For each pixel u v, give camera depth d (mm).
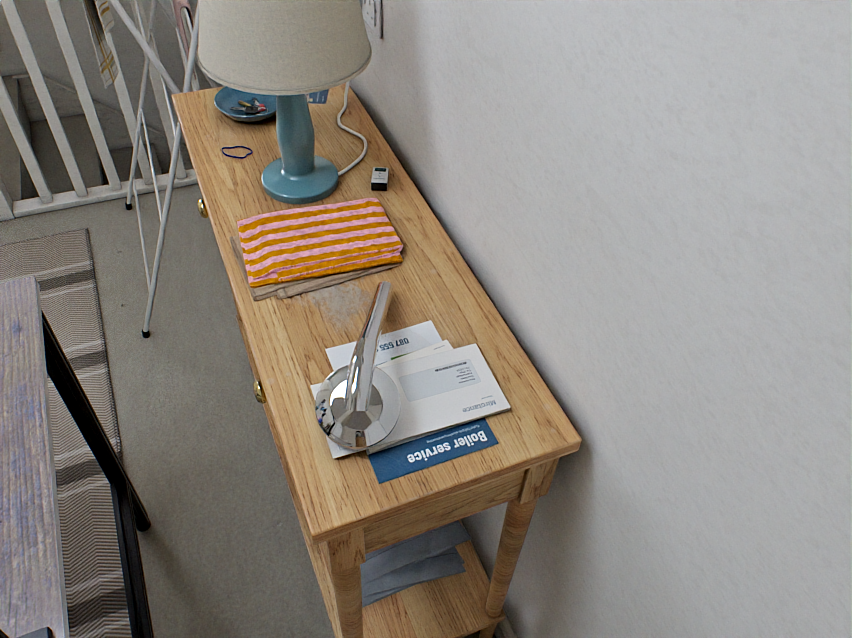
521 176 852
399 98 1194
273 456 1711
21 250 2161
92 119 2170
